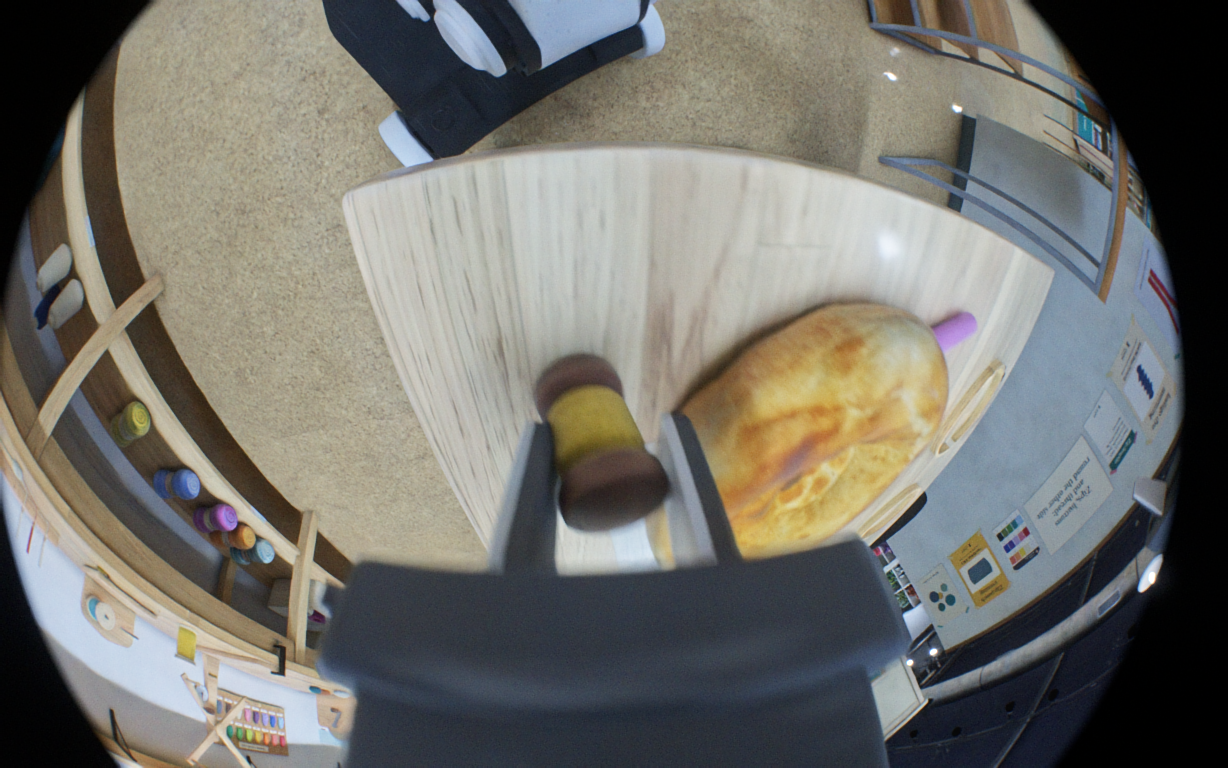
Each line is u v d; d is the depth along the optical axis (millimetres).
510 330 113
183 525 901
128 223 362
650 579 52
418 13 297
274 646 783
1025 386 842
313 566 1276
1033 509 770
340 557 1683
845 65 633
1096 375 400
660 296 118
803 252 117
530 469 94
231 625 632
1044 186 434
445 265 93
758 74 674
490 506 172
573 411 108
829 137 823
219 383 851
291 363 918
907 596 3147
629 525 106
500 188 83
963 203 949
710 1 512
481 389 125
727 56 635
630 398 146
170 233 488
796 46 602
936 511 1447
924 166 906
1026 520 808
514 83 498
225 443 1002
